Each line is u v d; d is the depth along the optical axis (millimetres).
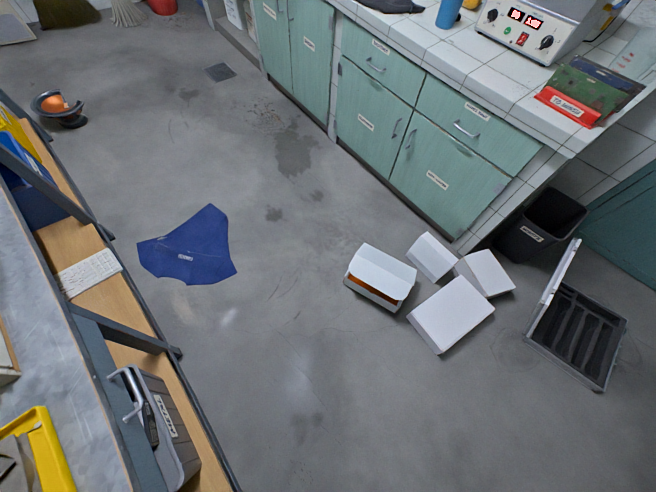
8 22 2281
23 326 644
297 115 2219
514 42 1162
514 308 1556
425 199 1640
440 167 1440
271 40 2014
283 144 2062
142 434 689
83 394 589
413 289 1575
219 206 1774
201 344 1387
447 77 1175
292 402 1290
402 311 1512
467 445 1256
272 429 1241
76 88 2196
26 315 655
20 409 576
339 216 1785
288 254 1639
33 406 579
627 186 1470
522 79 1108
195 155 1963
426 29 1253
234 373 1333
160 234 1660
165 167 1898
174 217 1719
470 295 1484
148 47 2495
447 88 1207
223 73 2399
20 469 523
